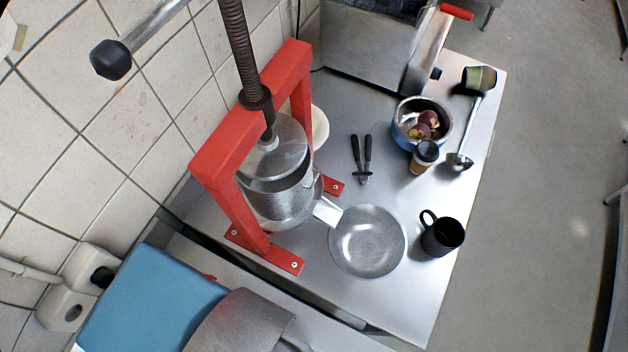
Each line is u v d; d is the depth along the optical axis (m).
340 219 0.763
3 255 0.392
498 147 1.971
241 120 0.413
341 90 1.008
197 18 0.583
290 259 0.761
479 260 1.652
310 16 1.032
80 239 0.536
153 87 0.560
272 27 0.848
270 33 0.852
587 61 2.364
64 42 0.372
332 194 0.840
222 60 0.713
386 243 0.775
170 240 0.791
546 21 2.581
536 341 1.459
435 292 0.732
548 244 1.683
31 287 0.460
